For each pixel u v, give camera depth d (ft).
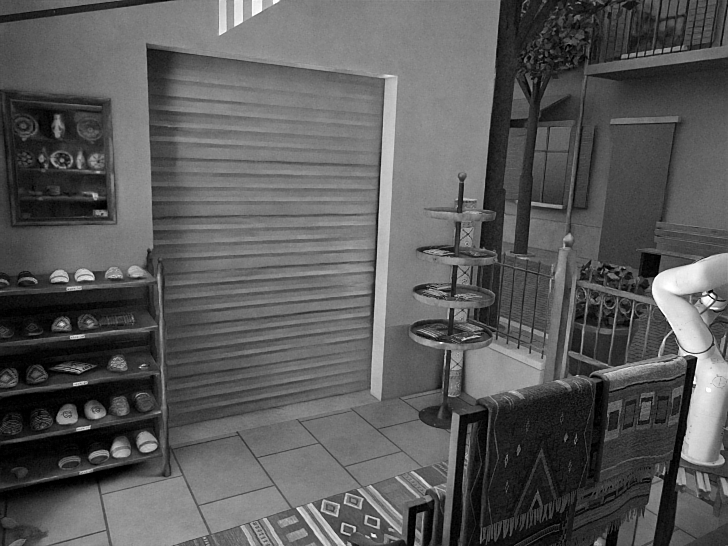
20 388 8.364
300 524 8.596
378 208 12.939
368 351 13.604
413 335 11.671
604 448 3.919
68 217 9.083
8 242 8.787
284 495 9.339
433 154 12.484
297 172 11.608
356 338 13.264
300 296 12.289
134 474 9.758
